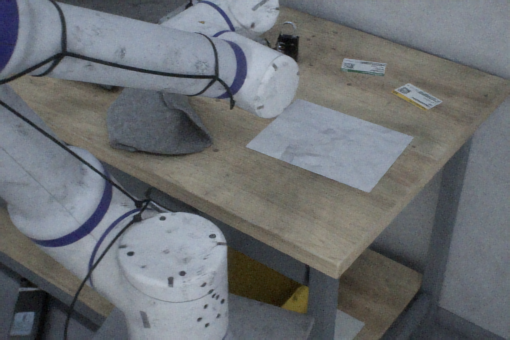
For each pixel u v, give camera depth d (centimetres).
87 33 90.8
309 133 169.3
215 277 115.4
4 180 108.6
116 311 145.2
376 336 210.0
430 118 174.0
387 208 150.3
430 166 160.6
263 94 116.4
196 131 168.8
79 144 169.8
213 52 109.6
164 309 114.8
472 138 194.6
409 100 179.3
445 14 191.5
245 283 224.0
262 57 117.1
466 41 191.7
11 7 80.9
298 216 148.5
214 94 114.0
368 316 215.4
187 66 105.2
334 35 203.2
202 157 162.6
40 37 85.4
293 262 154.8
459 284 232.3
